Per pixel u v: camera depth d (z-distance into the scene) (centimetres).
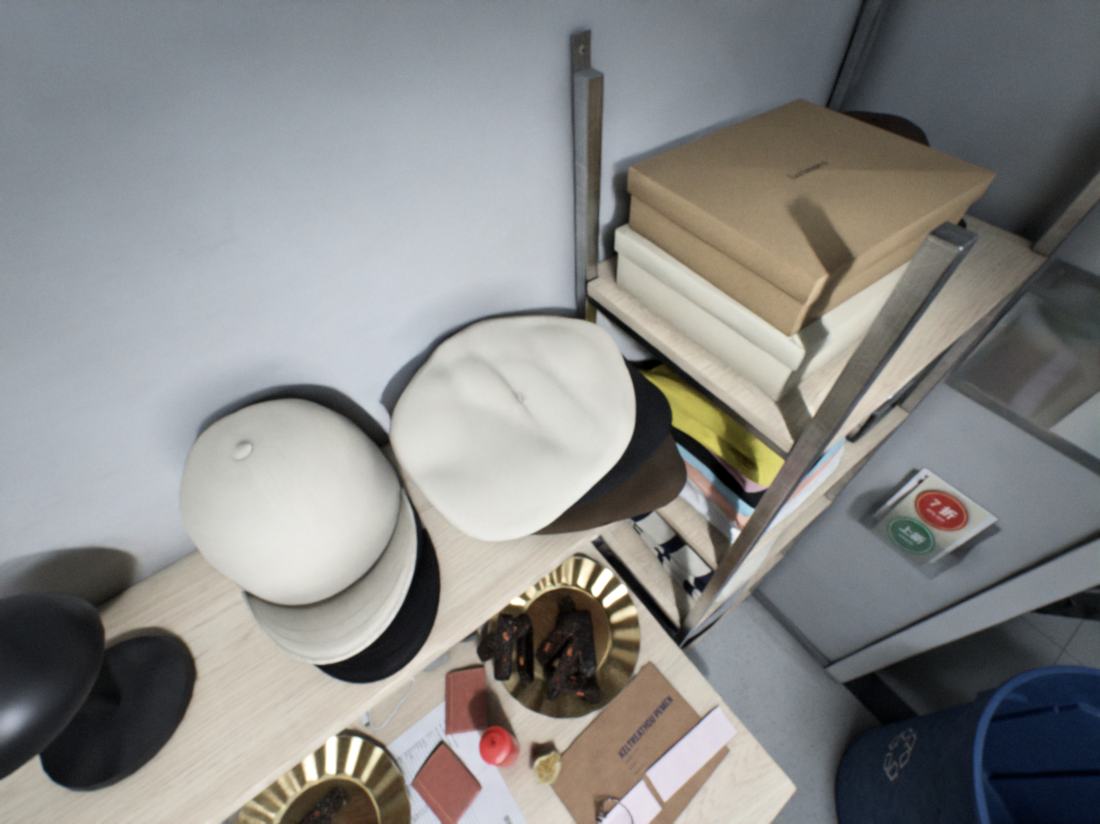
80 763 43.5
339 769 93.6
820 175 51.1
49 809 42.9
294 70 35.1
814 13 64.2
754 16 58.2
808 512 121.9
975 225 71.2
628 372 62.3
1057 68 60.3
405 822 87.3
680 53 55.0
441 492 43.1
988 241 68.8
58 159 30.8
